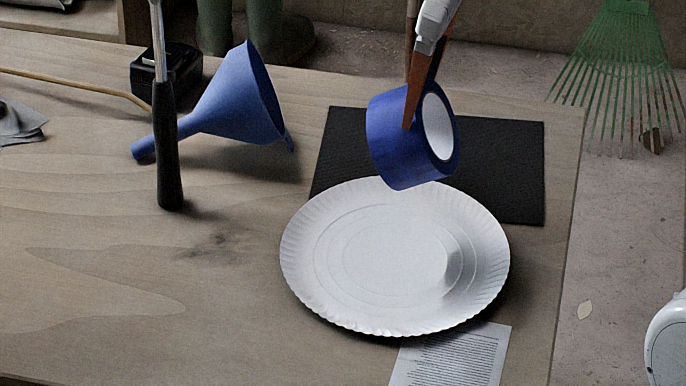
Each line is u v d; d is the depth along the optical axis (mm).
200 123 1848
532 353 1577
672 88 3513
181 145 1911
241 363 1564
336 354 1576
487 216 1761
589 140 3285
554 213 1788
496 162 1875
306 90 2024
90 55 2103
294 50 3594
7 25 3542
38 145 1910
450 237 1743
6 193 1821
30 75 2002
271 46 3462
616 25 3202
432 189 1810
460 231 1752
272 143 1915
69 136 1928
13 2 3569
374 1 3701
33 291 1663
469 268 1695
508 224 1769
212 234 1752
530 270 1696
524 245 1735
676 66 3582
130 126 1948
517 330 1608
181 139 1867
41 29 3522
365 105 1992
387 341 1593
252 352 1578
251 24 3428
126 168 1867
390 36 3721
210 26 3438
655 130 3324
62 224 1768
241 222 1772
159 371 1553
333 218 1772
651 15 3176
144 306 1641
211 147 1907
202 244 1736
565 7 3572
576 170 1864
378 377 1546
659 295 2870
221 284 1674
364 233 1749
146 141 1866
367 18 3733
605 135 3343
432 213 1782
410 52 3393
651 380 1411
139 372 1552
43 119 1960
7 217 1780
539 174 1853
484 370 1555
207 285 1672
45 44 2129
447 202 1795
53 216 1781
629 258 2967
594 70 3583
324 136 1924
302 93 2018
